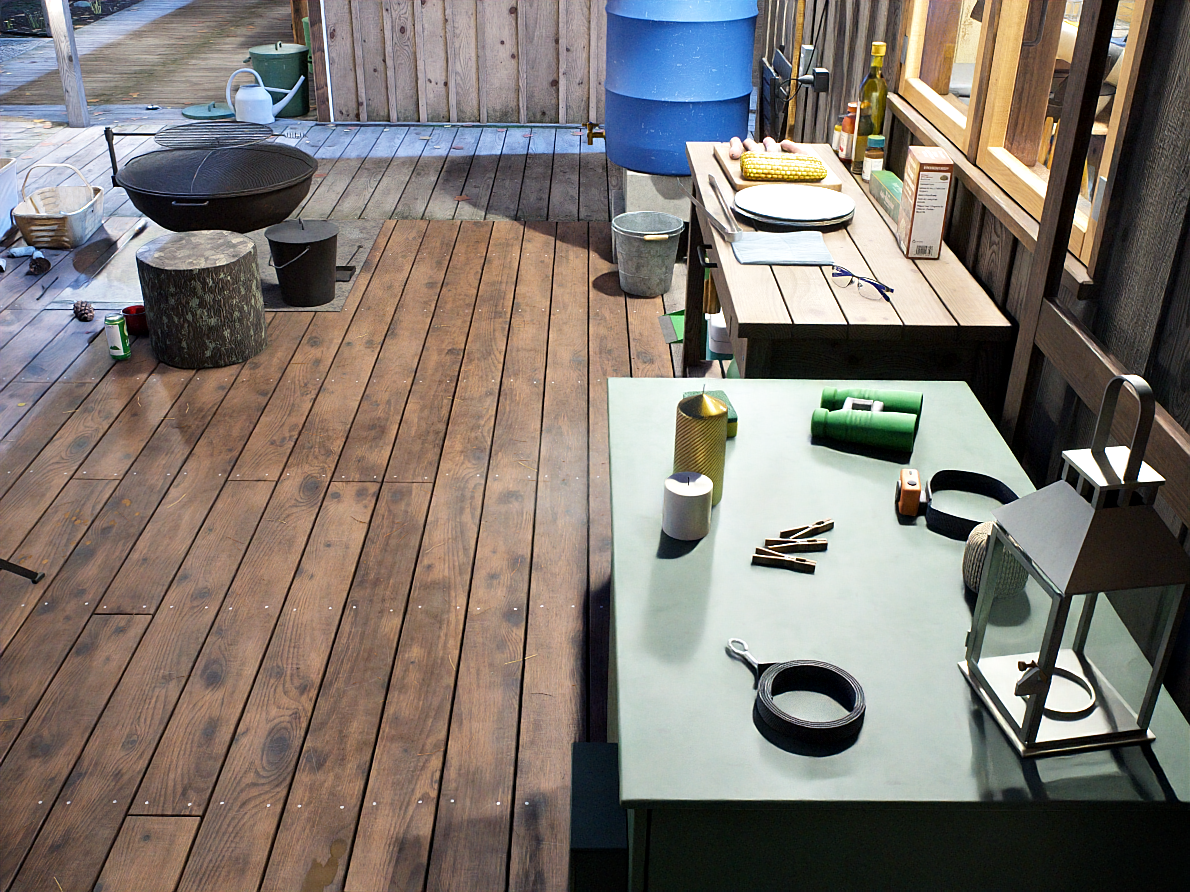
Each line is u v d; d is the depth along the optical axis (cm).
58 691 244.8
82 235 488.8
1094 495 106.4
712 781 111.2
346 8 656.8
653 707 120.2
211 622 266.4
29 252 477.9
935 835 112.8
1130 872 115.3
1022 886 116.2
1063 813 111.5
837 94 340.4
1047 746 115.1
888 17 283.5
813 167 259.6
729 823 111.9
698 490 145.7
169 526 301.1
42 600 272.6
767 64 415.7
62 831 211.4
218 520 304.1
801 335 196.1
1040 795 110.0
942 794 110.0
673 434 172.6
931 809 109.5
